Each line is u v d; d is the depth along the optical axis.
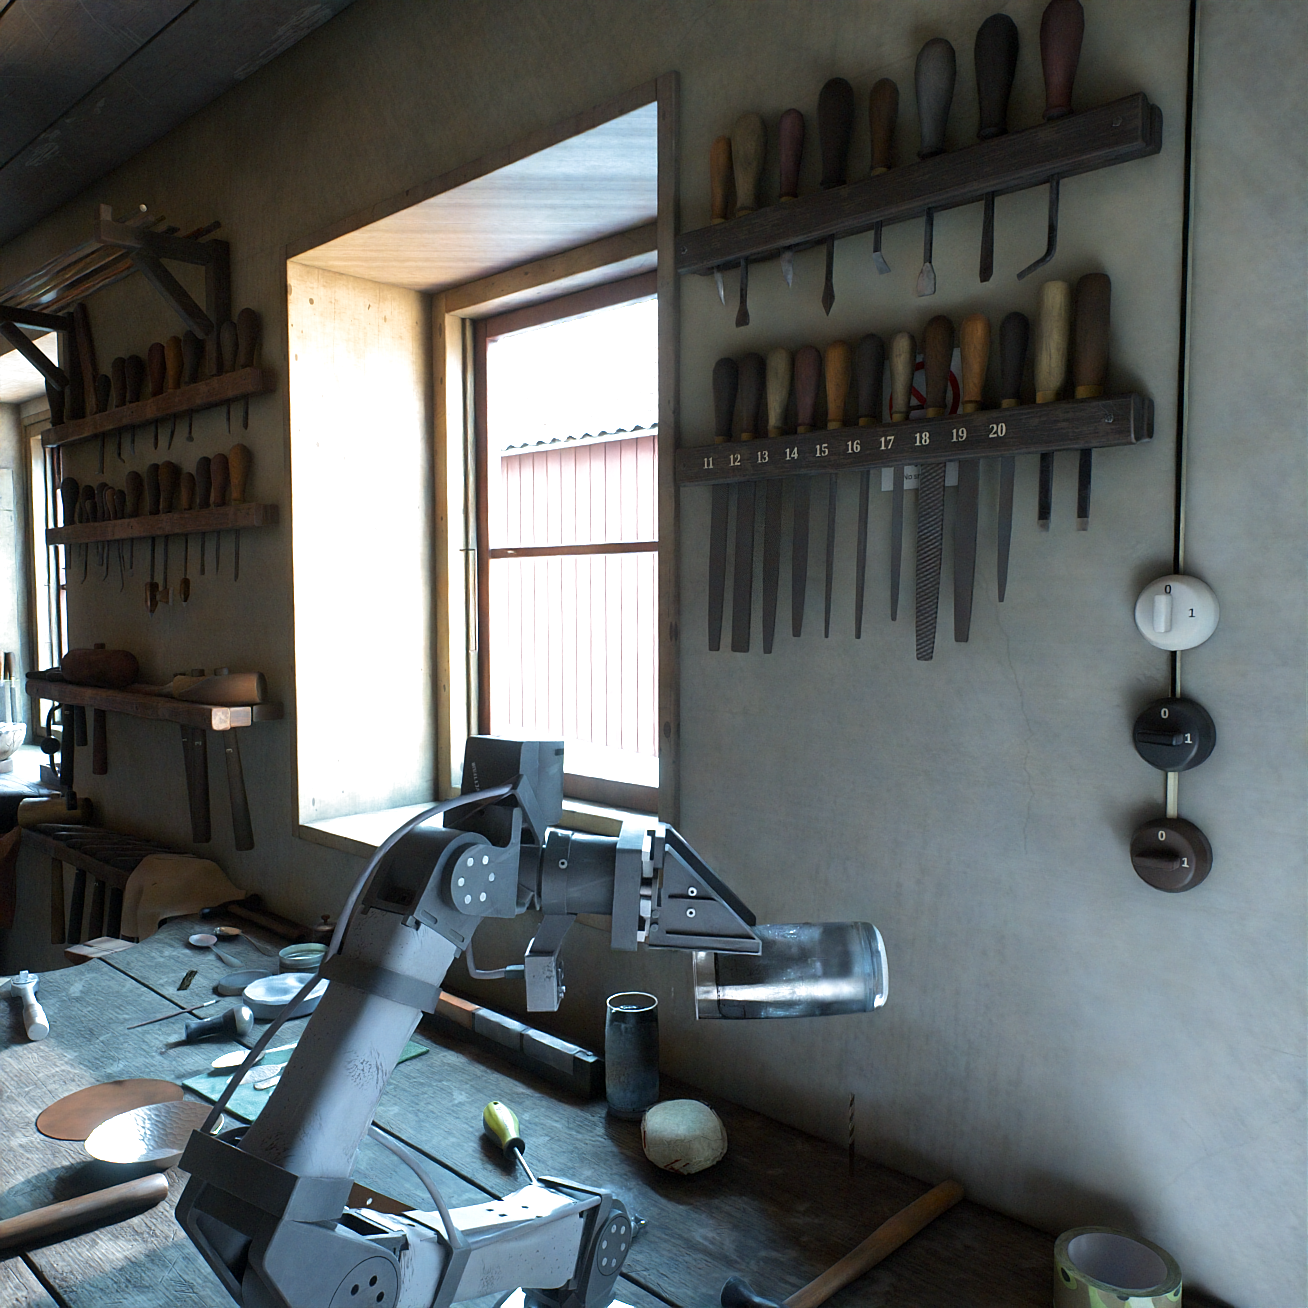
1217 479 0.962
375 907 0.707
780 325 1.279
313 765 2.114
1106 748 1.038
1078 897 1.063
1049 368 1.020
